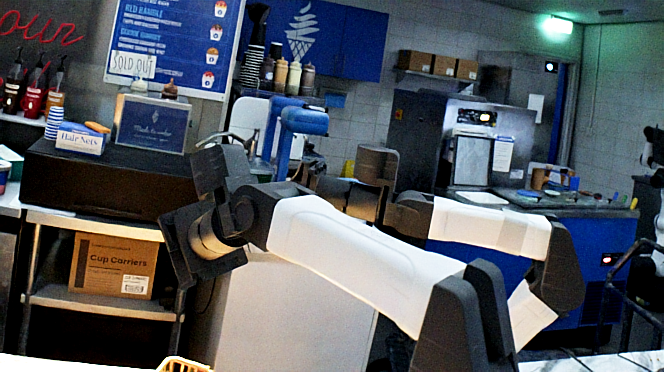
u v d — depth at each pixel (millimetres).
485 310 334
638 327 2717
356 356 1549
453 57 4992
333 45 4669
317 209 445
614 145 4907
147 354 1998
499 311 329
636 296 3101
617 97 5013
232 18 2315
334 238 405
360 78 4697
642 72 4740
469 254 2298
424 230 674
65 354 1869
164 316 1490
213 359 1495
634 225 2548
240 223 469
